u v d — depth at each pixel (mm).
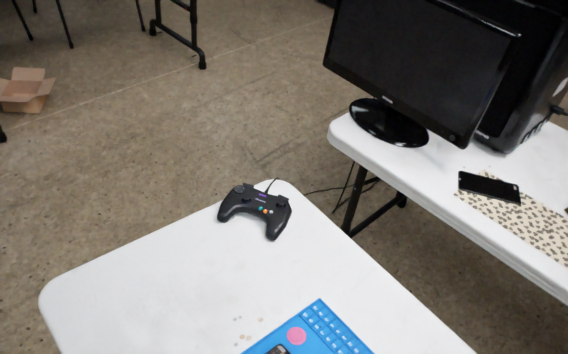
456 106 1207
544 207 1237
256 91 2616
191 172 2083
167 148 2182
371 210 2038
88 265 951
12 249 1687
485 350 1608
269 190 1168
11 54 2608
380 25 1280
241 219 1088
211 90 2573
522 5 1150
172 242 1017
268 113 2476
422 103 1275
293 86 2698
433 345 908
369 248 1880
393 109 1431
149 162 2099
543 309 1760
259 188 1169
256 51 2947
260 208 1070
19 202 1848
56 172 1990
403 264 1840
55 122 2227
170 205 1927
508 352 1612
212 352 848
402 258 1862
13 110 2238
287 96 2615
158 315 889
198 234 1041
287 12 3422
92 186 1955
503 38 1065
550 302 1787
